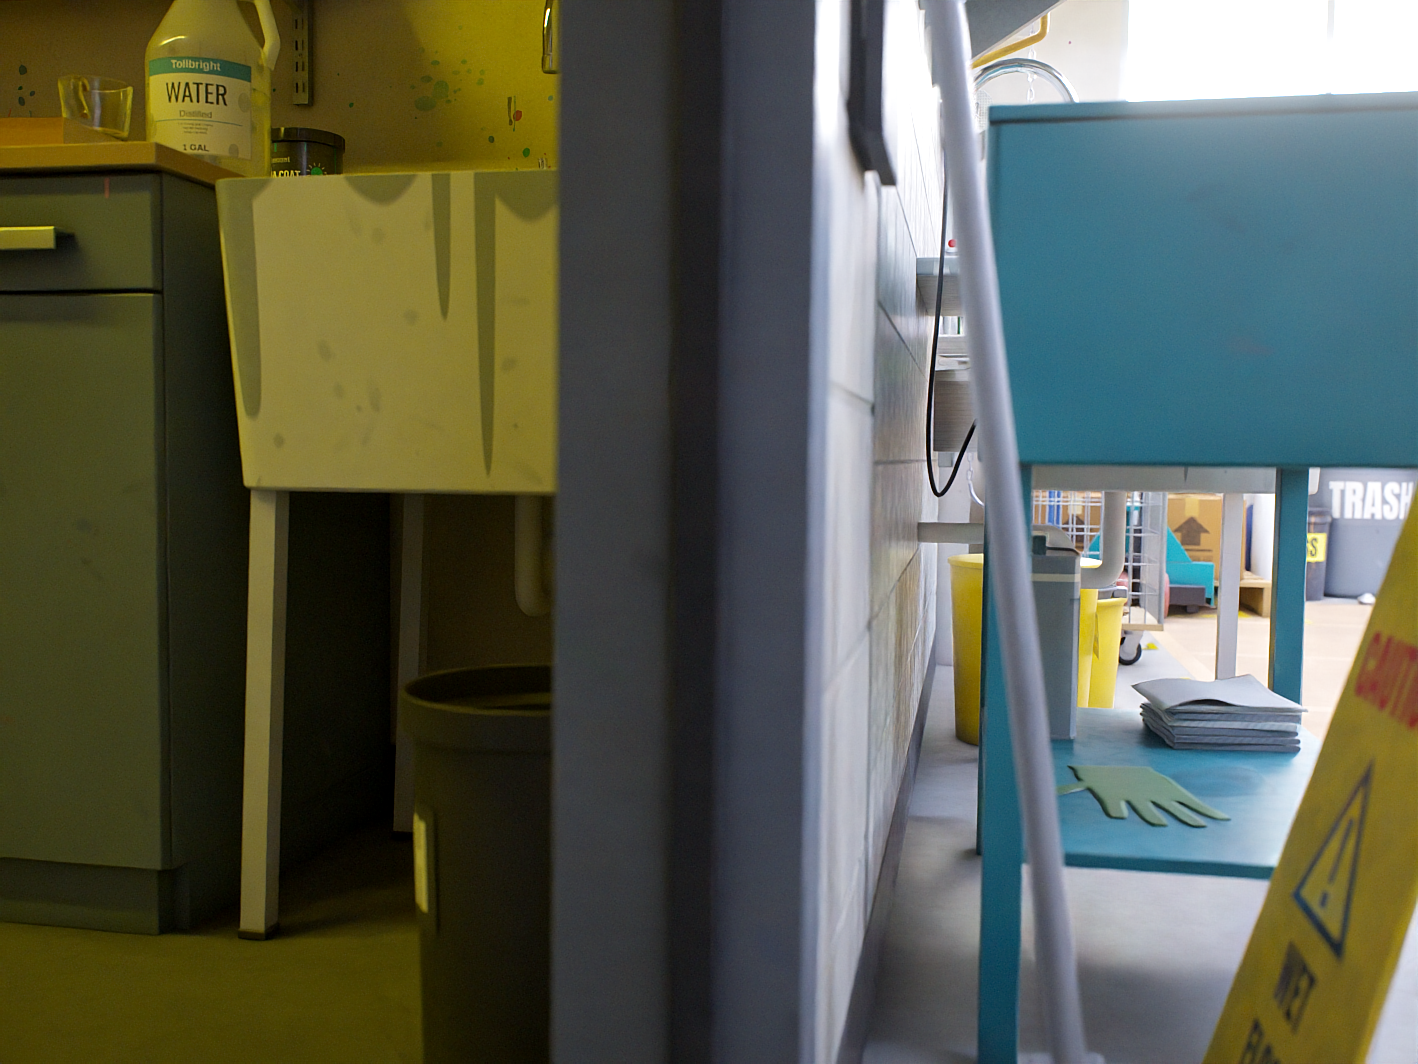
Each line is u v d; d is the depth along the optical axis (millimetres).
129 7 2102
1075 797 1371
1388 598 971
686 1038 723
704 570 706
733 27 698
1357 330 1097
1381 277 1091
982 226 855
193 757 1557
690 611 709
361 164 2043
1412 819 809
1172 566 4779
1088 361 1139
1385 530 5436
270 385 1456
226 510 1613
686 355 701
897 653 1691
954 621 2654
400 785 1923
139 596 1489
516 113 1990
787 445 705
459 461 1424
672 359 715
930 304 2278
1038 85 6049
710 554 705
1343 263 1096
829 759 917
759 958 725
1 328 1503
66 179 1476
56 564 1507
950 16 849
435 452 1428
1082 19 5996
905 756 1980
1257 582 4794
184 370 1521
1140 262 1126
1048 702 1655
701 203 694
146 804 1503
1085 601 2557
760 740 718
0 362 1505
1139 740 1655
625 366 720
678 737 714
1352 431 1102
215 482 1588
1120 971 1462
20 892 1563
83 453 1492
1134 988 1415
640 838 734
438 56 2009
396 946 1509
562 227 722
